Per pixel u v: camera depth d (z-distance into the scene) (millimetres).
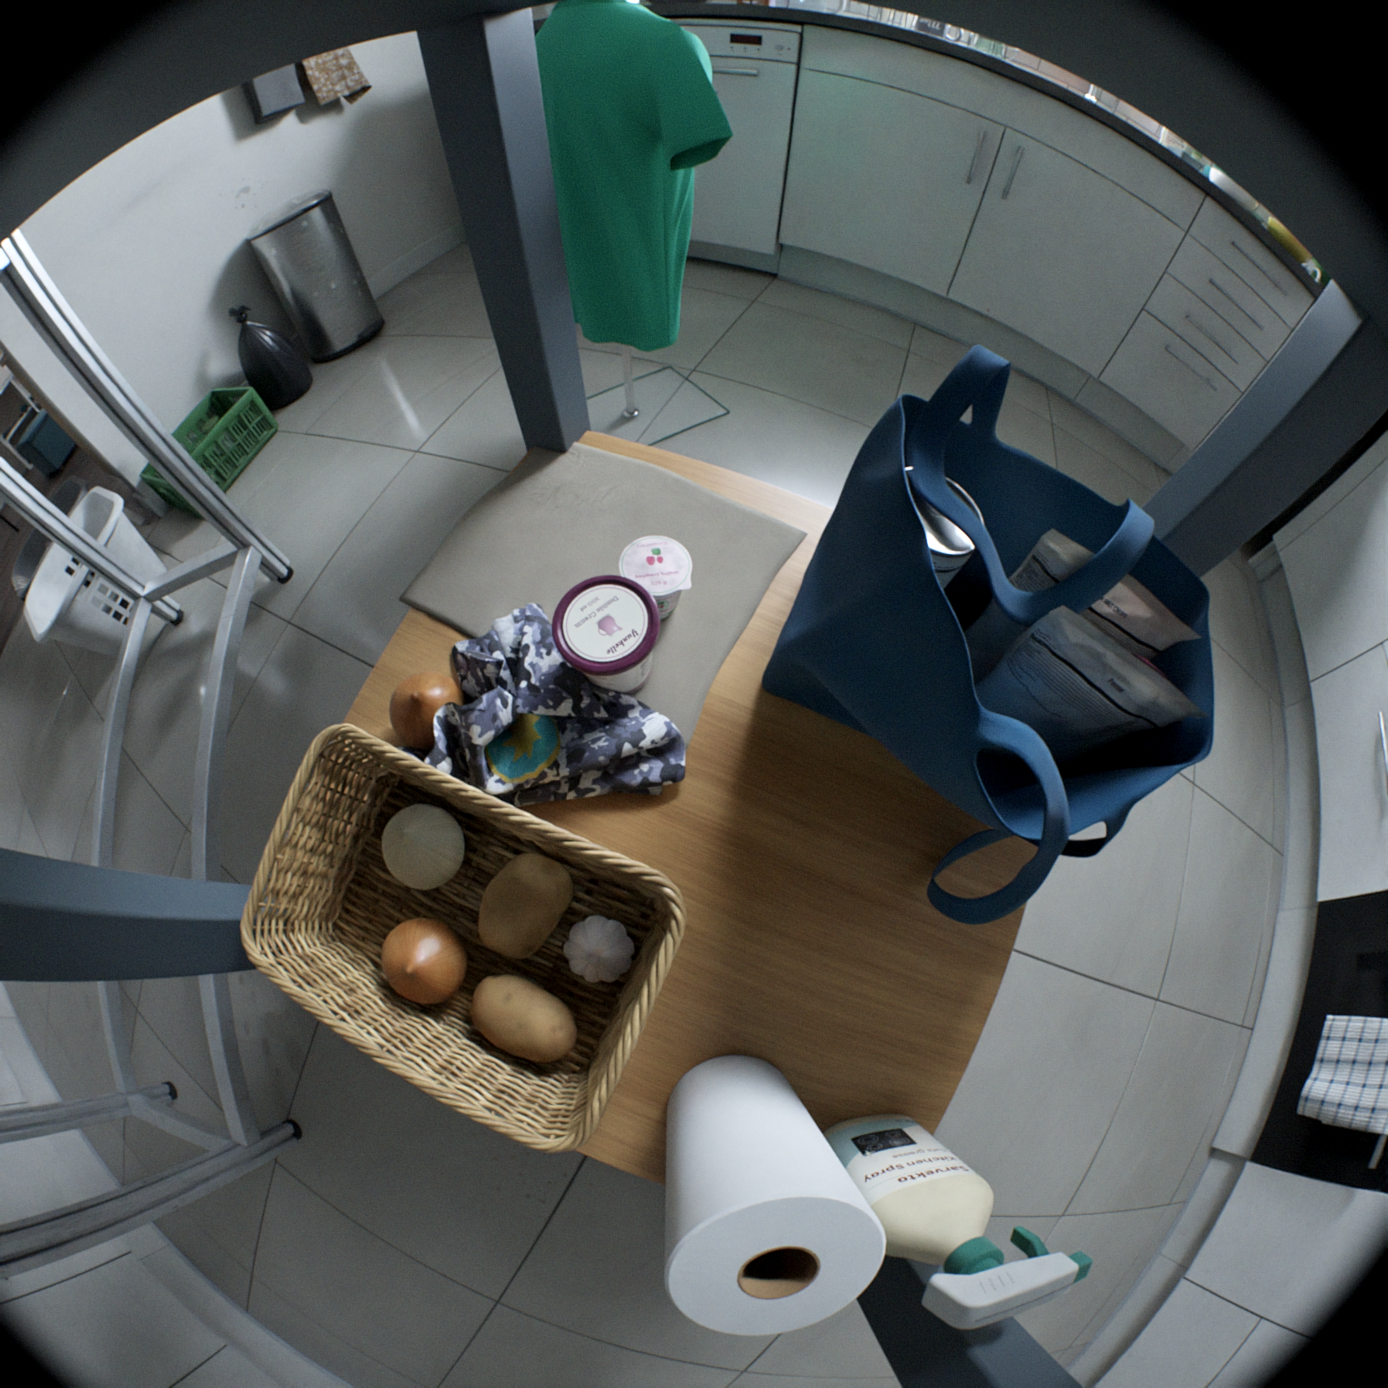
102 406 307
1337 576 465
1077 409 1012
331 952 373
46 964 133
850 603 309
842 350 1017
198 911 288
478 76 134
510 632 479
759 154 726
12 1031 423
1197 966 568
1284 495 154
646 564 441
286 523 879
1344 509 395
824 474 873
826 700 450
